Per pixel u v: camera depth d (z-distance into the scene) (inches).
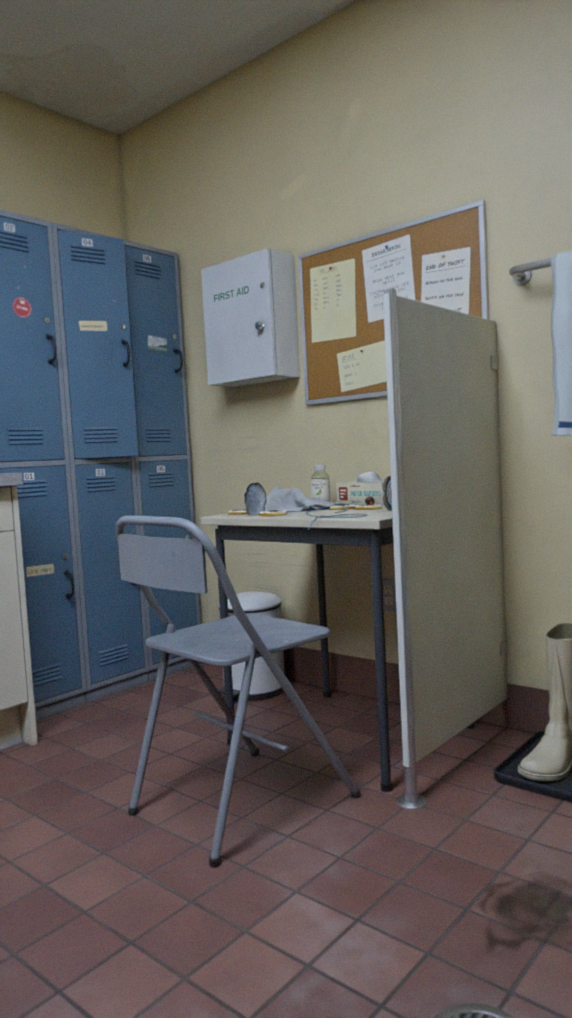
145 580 67.04
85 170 124.45
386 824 68.05
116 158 129.39
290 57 102.82
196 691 110.92
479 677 83.19
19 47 101.39
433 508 74.63
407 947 50.97
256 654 65.70
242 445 116.05
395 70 92.03
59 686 104.18
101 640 109.67
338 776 78.80
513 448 86.18
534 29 80.25
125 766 84.47
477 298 86.91
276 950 51.40
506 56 82.57
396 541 69.71
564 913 53.69
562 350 76.78
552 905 54.70
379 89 93.80
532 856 61.44
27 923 56.01
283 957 50.63
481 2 83.92
